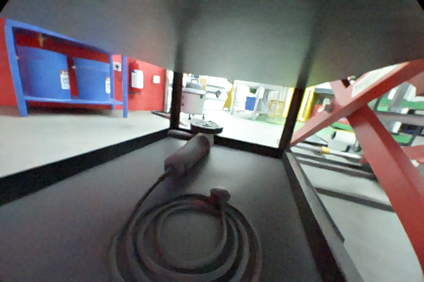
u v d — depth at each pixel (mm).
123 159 430
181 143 621
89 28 204
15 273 165
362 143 534
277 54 189
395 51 135
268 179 442
